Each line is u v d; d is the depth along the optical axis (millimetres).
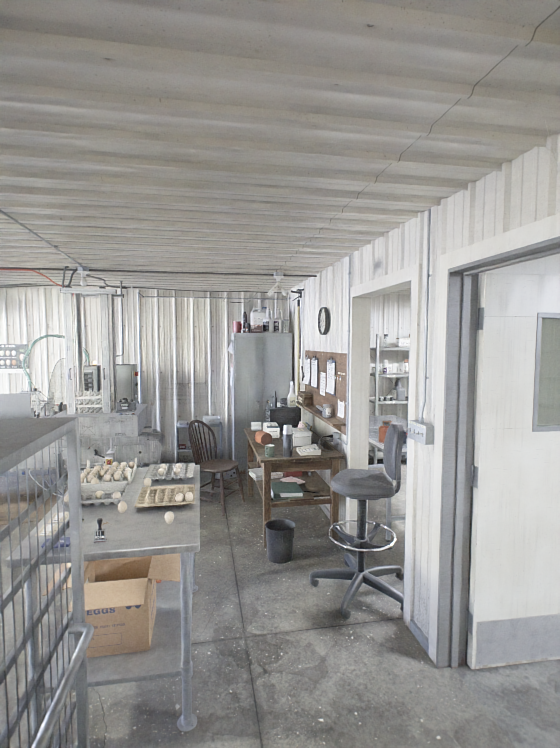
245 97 1279
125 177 1908
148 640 2024
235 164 1766
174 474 2689
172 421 5835
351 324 3501
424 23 961
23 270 4021
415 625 2521
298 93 1261
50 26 995
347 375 3570
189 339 5796
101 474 2653
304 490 3785
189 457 5910
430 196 2150
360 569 2929
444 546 2219
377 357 5835
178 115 1383
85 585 1943
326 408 3895
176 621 2237
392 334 6318
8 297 5361
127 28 998
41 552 947
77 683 1154
